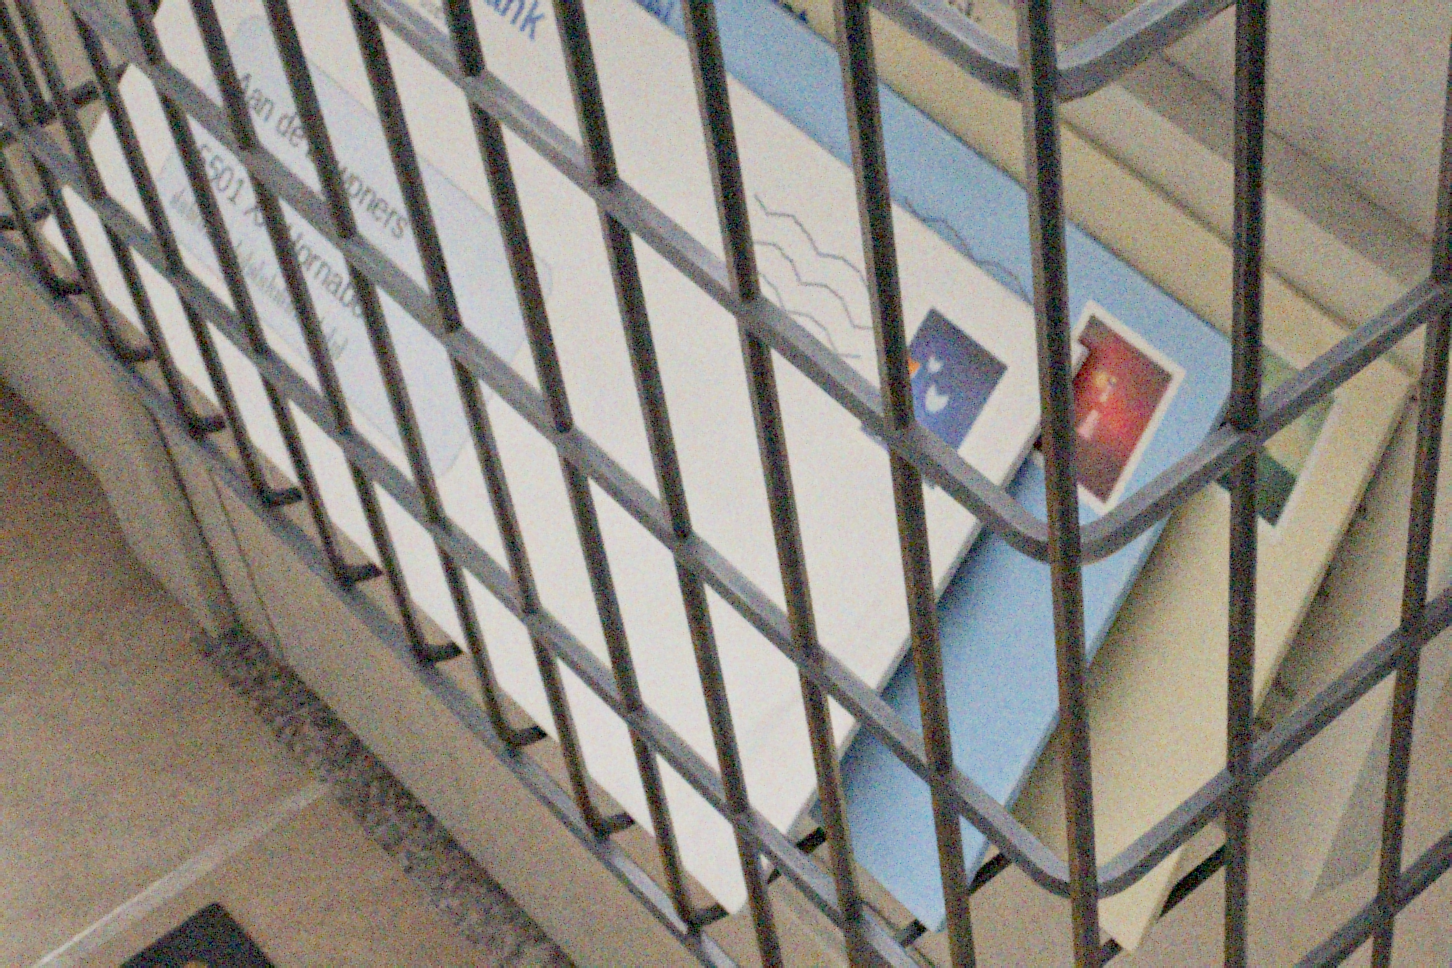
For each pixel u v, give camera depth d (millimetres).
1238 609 315
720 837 469
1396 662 352
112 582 1226
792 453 471
